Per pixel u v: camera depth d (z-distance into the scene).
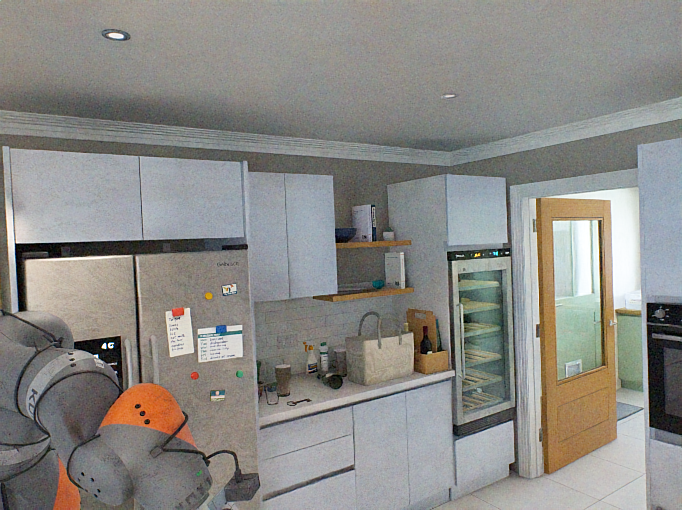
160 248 2.859
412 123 2.947
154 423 0.742
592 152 3.135
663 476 2.316
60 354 0.859
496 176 3.761
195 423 2.234
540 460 3.689
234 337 2.332
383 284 3.552
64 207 2.048
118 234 2.162
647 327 2.343
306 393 2.895
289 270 2.936
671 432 2.278
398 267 3.523
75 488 1.128
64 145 2.592
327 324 3.473
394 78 2.115
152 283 2.132
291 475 2.652
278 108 2.507
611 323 4.111
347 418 2.851
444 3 1.458
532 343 3.634
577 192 3.290
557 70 2.097
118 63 1.821
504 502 3.326
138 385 0.789
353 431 2.879
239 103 2.391
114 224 2.153
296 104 2.448
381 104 2.510
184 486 0.737
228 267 2.320
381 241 3.419
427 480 3.194
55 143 2.570
